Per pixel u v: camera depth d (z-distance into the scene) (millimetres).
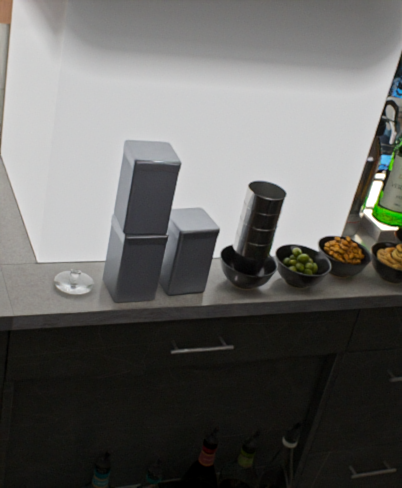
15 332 1378
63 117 1347
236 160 1517
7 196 1672
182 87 1396
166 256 1466
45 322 1364
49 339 1413
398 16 1476
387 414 1887
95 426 1609
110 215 1482
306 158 1573
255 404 1747
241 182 1548
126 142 1341
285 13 1391
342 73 1498
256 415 1767
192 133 1452
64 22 1269
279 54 1429
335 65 1483
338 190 1646
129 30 1307
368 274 1694
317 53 1456
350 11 1434
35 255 1498
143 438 1678
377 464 1982
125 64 1336
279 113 1495
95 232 1490
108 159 1419
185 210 1475
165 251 1469
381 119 1698
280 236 1656
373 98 1554
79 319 1387
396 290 1659
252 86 1444
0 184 1710
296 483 1904
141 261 1393
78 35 1281
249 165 1534
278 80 1457
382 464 1990
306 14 1406
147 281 1422
